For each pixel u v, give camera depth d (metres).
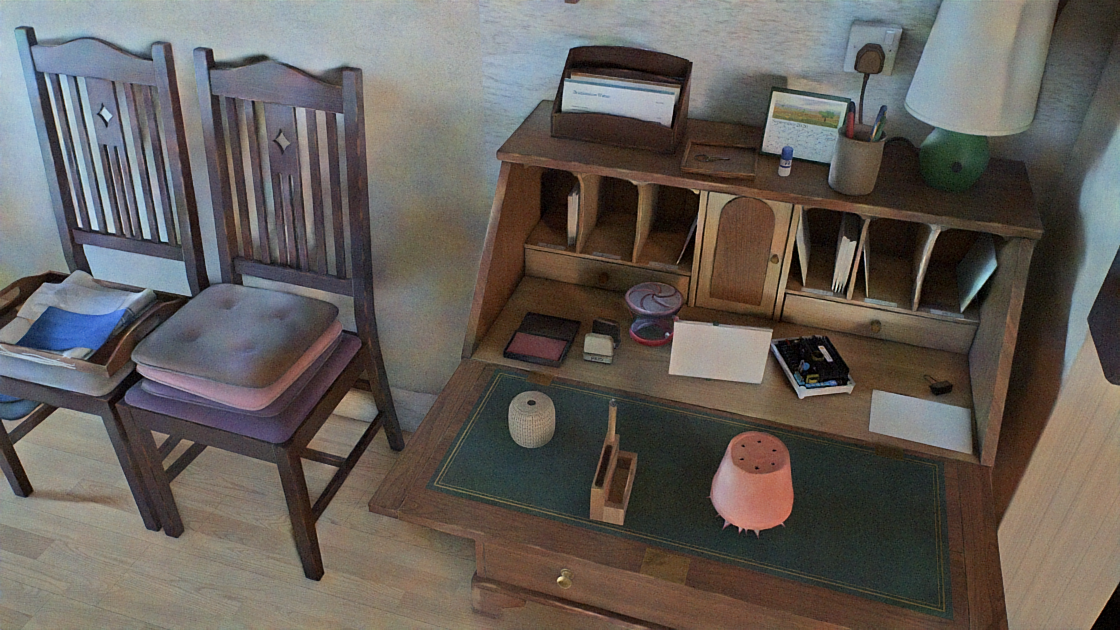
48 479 2.360
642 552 1.233
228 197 2.106
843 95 1.637
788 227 1.576
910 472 1.365
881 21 1.545
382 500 1.307
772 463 1.198
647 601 1.833
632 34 1.693
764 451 1.208
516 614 2.028
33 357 2.006
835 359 1.532
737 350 1.497
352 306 2.339
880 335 1.643
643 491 1.327
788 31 1.602
